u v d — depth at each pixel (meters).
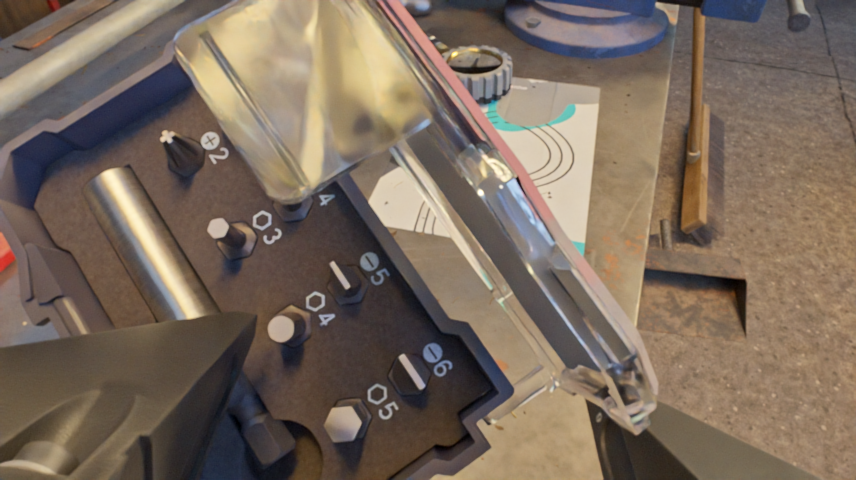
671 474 0.082
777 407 1.276
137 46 0.639
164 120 0.129
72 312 0.112
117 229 0.121
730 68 2.330
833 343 1.393
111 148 0.128
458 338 0.126
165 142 0.117
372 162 0.486
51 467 0.050
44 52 0.633
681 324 1.434
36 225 0.124
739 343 1.397
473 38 0.642
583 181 0.465
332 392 0.119
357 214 0.126
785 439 1.223
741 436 1.229
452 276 0.396
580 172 0.473
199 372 0.077
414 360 0.114
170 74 0.125
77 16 0.690
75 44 0.526
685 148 1.951
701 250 1.617
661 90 0.562
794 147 1.952
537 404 0.327
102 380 0.068
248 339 0.104
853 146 1.954
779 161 1.898
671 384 1.320
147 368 0.074
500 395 0.110
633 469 0.093
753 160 1.903
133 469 0.058
